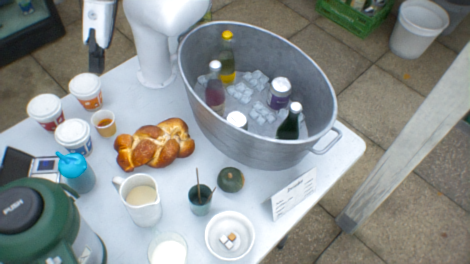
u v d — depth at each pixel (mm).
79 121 987
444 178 1942
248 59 1177
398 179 1253
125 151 1004
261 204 1001
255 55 1156
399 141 1151
